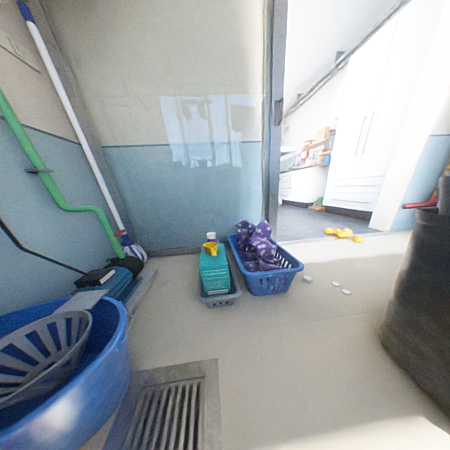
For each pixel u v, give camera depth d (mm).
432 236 250
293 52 1902
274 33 619
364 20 1570
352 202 1625
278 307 531
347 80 1491
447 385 256
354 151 1524
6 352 332
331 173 1844
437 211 290
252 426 272
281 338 424
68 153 633
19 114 480
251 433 264
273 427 269
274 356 380
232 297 504
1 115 436
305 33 1669
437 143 953
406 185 1054
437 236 243
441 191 256
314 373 342
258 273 501
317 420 274
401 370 338
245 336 436
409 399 293
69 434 228
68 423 217
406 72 1072
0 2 473
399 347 335
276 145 797
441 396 267
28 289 439
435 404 285
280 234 1296
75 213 625
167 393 340
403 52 1073
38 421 182
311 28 1618
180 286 680
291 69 2184
